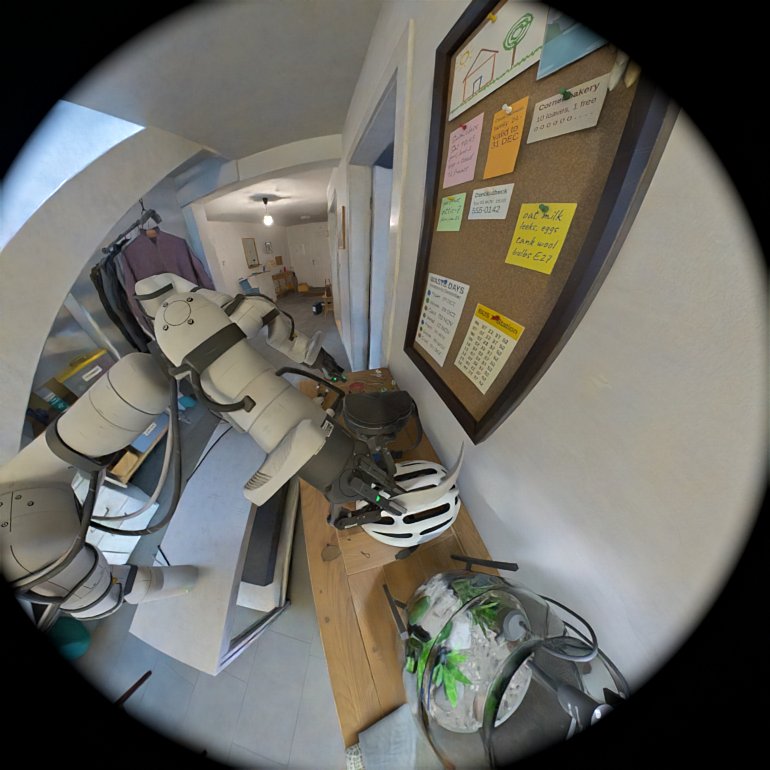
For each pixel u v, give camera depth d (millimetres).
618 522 79
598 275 87
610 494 96
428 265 382
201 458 596
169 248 700
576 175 70
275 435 133
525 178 117
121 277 550
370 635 172
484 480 324
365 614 205
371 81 257
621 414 96
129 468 608
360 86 325
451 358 383
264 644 349
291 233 4842
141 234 513
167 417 937
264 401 135
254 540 636
